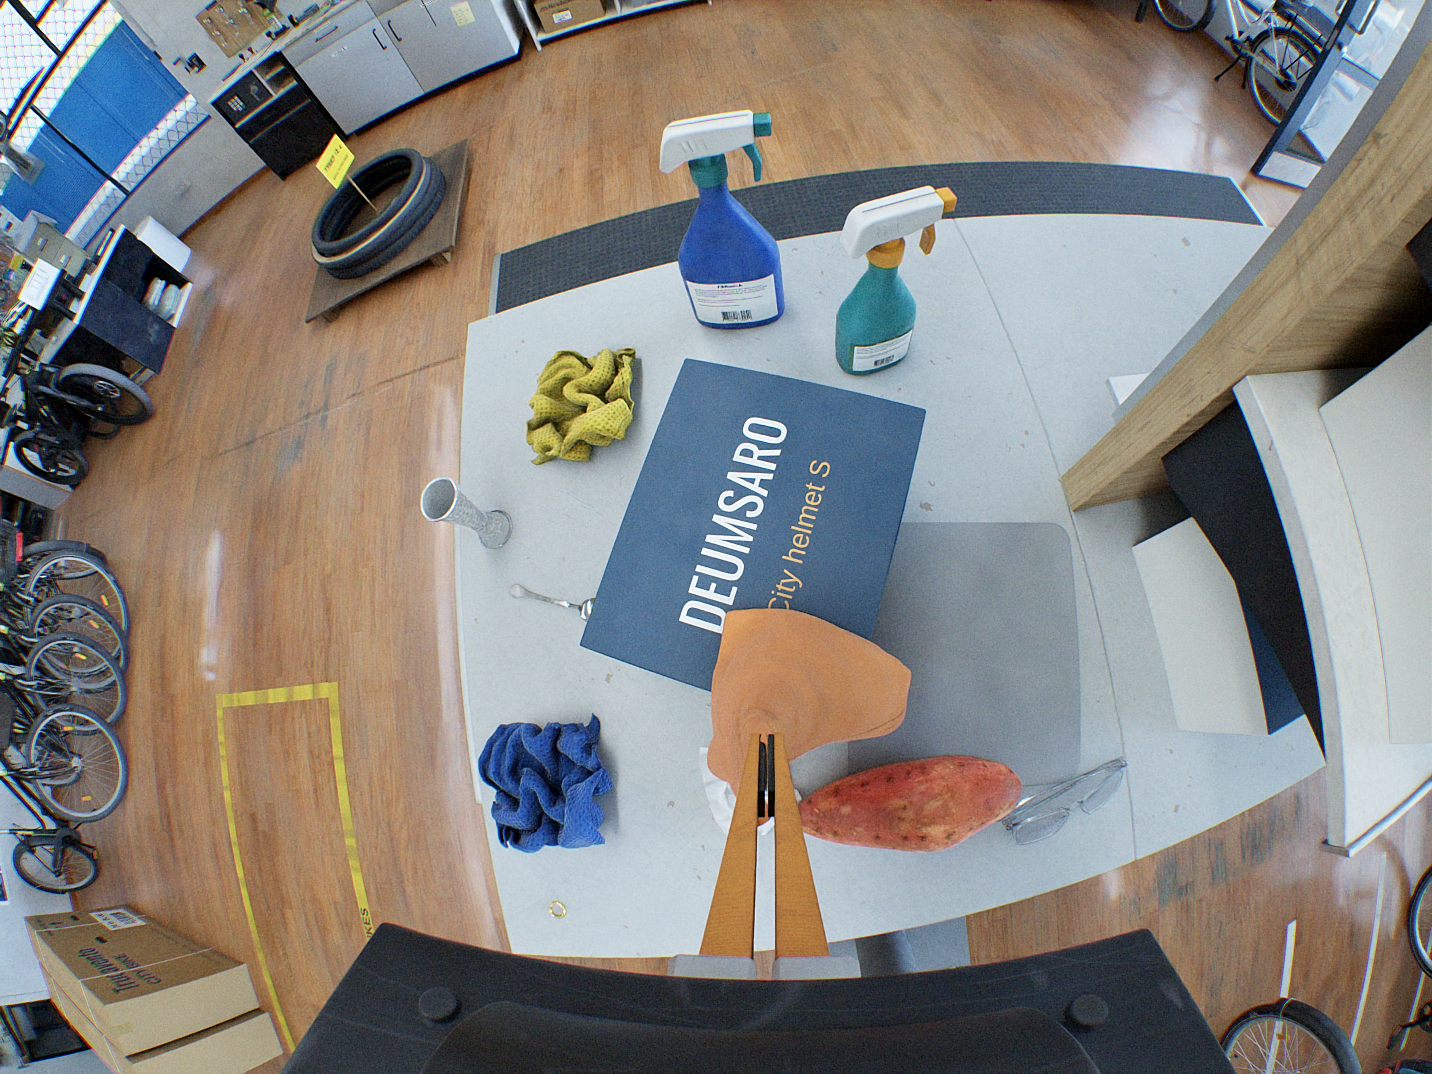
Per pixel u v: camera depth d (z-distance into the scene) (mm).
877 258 428
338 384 1840
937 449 563
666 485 430
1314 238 159
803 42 2037
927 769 427
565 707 547
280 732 1527
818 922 100
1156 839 437
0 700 946
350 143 2410
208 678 1627
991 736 488
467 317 1807
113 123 1425
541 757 508
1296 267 179
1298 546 231
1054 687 490
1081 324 578
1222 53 1853
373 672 1530
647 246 1767
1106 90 1797
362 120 2265
